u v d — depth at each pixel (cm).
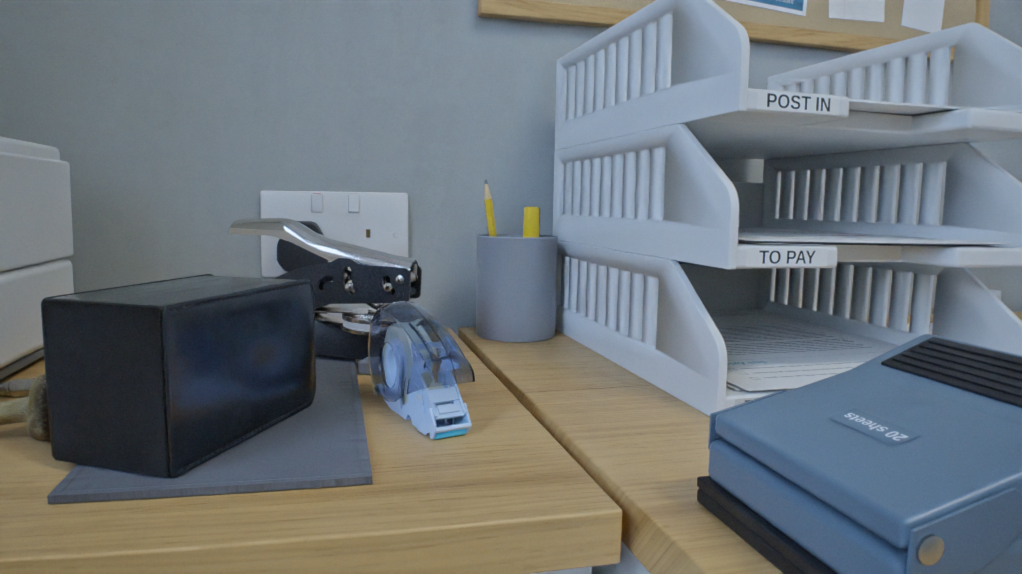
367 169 70.8
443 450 36.2
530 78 73.6
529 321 64.9
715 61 42.0
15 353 47.6
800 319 72.2
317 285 53.9
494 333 65.4
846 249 48.6
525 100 73.8
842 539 21.3
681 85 46.1
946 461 21.5
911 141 53.6
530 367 55.2
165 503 28.9
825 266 42.7
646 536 29.1
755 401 30.1
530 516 28.6
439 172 72.5
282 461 33.0
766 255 41.5
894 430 24.2
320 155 69.5
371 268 52.8
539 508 29.4
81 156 64.3
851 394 28.0
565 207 68.8
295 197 68.6
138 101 64.9
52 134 63.4
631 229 53.9
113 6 63.4
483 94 72.7
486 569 28.2
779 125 46.3
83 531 26.1
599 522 29.2
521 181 74.8
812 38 79.1
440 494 30.7
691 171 44.8
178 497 29.6
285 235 54.4
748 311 75.7
